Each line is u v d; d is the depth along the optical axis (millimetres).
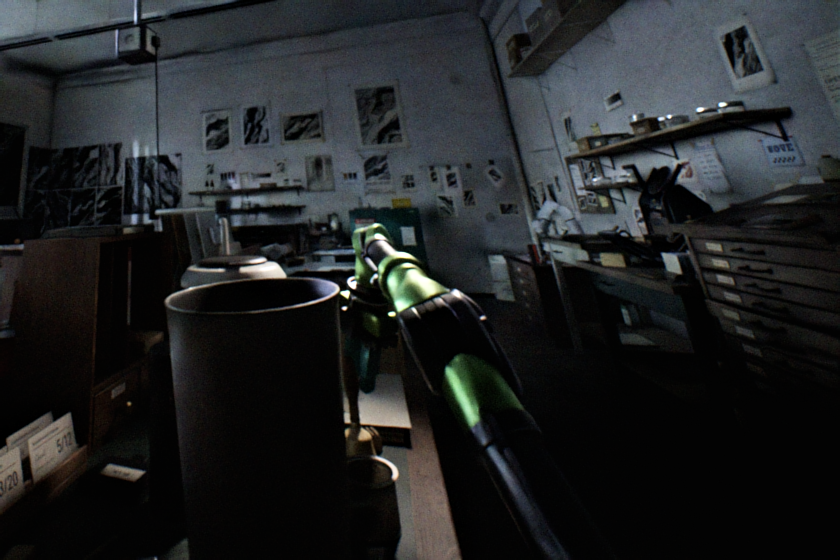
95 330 865
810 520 1652
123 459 748
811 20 1974
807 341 1496
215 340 453
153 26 6821
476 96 6594
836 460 1550
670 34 2871
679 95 2872
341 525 456
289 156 7202
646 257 2490
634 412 2548
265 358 449
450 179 6098
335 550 441
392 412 876
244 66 7919
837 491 1530
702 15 2585
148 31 1645
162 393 653
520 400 393
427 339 431
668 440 2237
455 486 1945
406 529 580
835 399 1446
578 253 3254
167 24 6772
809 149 2071
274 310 460
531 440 358
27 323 906
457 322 433
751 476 1829
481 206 6167
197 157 7694
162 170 7824
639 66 3239
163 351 738
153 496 624
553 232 5372
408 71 7005
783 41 2118
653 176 2701
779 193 1976
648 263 2628
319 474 447
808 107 2046
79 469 735
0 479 623
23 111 8166
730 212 1980
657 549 1548
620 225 3826
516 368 3306
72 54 7811
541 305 3838
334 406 486
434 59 6935
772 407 1818
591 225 4361
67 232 997
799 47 2046
